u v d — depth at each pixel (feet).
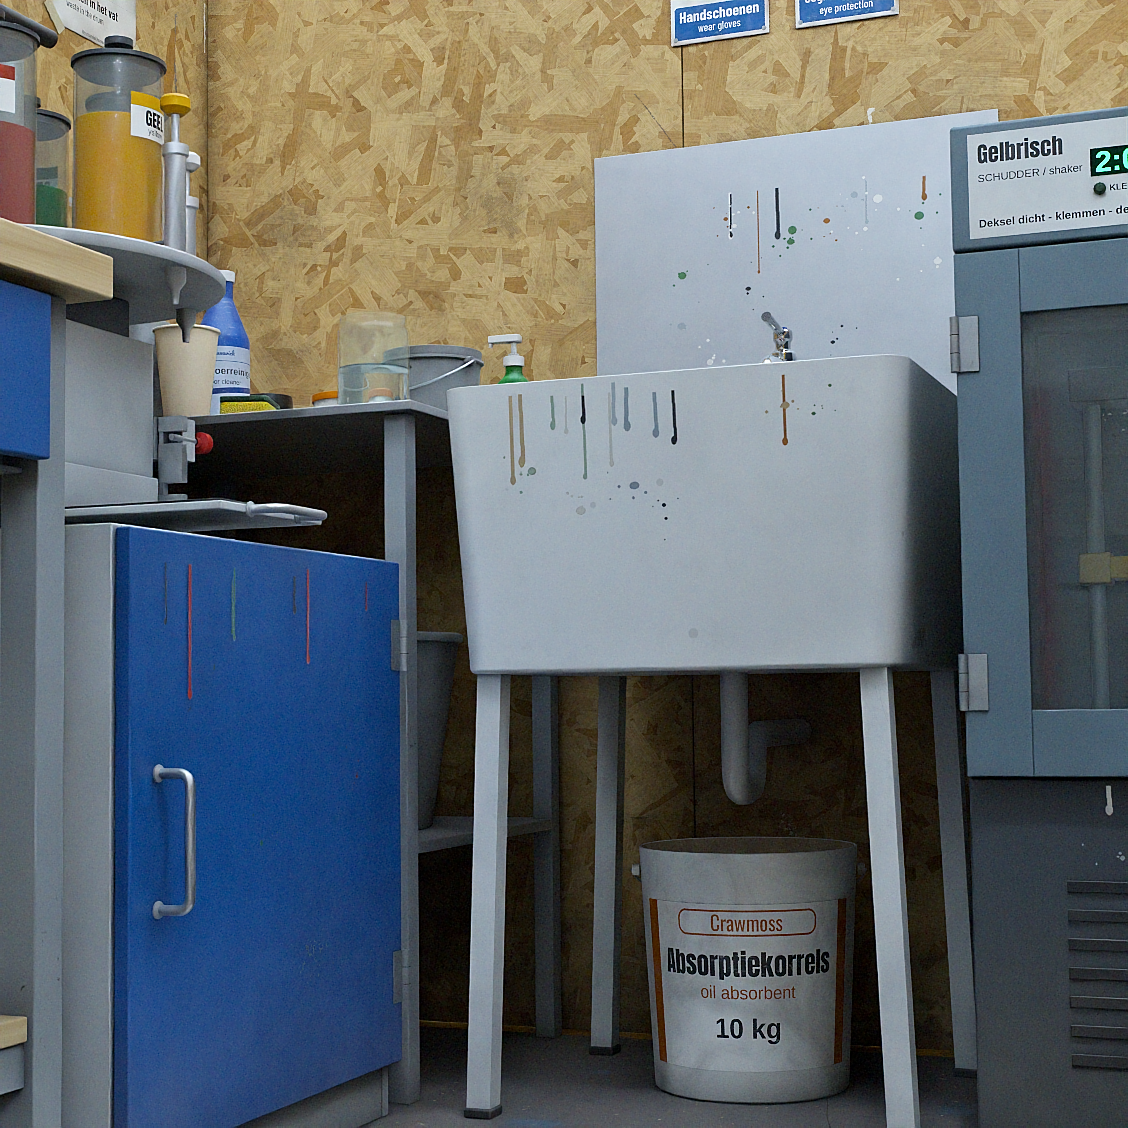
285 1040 6.518
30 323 5.365
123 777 5.732
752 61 9.066
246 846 6.328
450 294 9.585
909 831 8.575
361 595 7.158
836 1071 7.595
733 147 9.062
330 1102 6.935
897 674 8.637
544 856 9.025
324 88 9.927
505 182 9.509
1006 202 6.692
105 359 6.962
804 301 8.888
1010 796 6.626
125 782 5.728
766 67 9.038
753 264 8.991
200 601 6.121
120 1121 5.664
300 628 6.718
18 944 5.395
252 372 9.986
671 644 7.028
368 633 7.200
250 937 6.331
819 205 8.888
